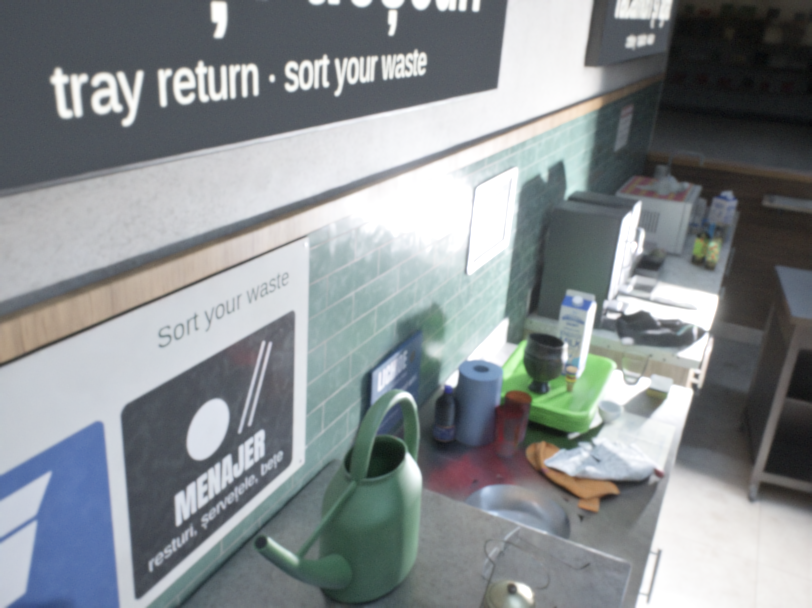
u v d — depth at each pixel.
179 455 1.044
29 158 0.680
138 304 0.892
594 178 3.407
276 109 0.998
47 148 0.695
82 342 0.838
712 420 3.975
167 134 0.827
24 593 0.848
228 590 1.172
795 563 2.976
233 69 0.903
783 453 3.470
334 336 1.397
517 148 2.202
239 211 1.059
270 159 1.099
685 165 4.778
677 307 3.000
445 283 1.895
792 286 3.342
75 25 0.693
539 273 2.840
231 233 1.047
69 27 0.688
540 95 2.320
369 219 1.420
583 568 1.273
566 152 2.785
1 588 0.817
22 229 0.750
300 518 1.338
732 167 4.647
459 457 1.898
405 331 1.718
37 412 0.804
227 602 1.150
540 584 1.231
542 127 2.351
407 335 1.736
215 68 0.874
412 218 1.607
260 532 1.298
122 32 0.743
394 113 1.320
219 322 1.056
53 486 0.849
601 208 2.681
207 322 1.031
